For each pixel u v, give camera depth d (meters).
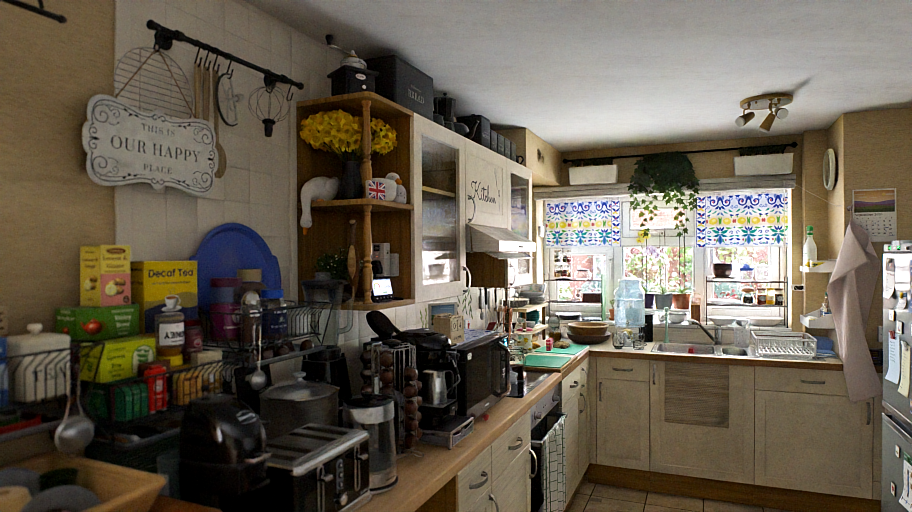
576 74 2.505
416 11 1.845
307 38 2.034
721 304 3.976
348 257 1.887
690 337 4.036
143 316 1.312
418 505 1.487
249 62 1.683
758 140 3.852
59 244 1.245
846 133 3.185
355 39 2.079
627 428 3.652
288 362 1.935
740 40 2.104
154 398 1.190
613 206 4.278
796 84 2.653
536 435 2.611
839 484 3.177
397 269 2.137
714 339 3.826
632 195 4.093
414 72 2.241
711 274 4.178
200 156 1.513
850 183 3.181
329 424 1.594
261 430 1.111
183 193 1.543
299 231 1.976
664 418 3.560
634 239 4.384
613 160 4.247
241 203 1.740
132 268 1.327
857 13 1.857
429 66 2.386
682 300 4.110
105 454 1.313
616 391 3.678
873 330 3.143
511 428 2.212
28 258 1.186
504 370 2.427
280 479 1.193
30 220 1.190
